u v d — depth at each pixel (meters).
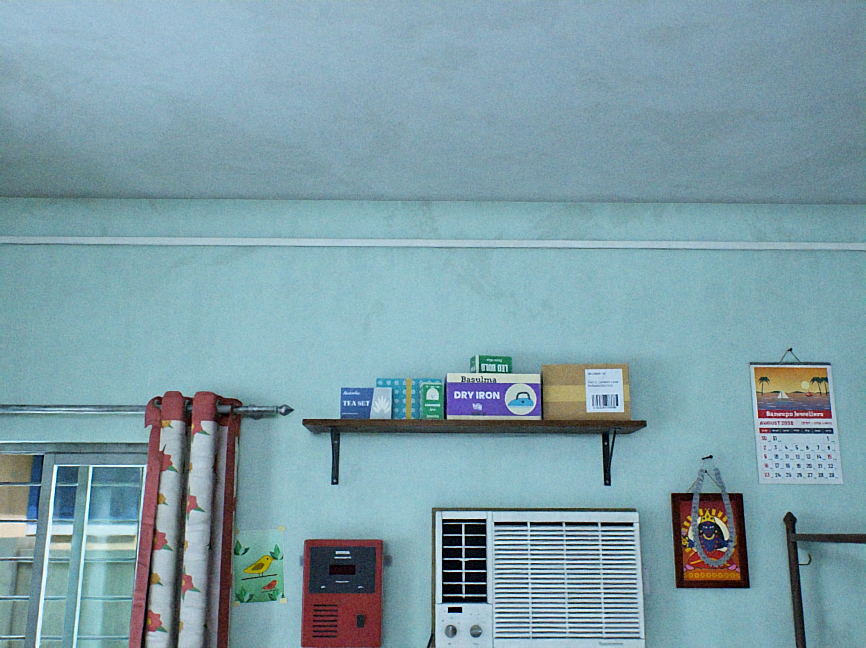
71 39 1.914
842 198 2.824
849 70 2.034
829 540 2.312
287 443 2.669
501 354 2.742
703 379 2.733
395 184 2.720
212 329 2.747
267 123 2.311
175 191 2.782
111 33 1.890
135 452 2.718
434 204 2.855
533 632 2.472
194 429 2.517
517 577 2.521
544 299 2.786
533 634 2.462
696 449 2.683
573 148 2.457
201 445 2.505
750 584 2.592
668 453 2.678
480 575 2.549
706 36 1.895
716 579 2.583
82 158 2.534
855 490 2.661
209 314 2.759
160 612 2.398
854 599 2.587
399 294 2.783
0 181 2.706
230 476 2.552
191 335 2.742
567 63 2.007
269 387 2.708
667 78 2.073
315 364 2.726
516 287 2.794
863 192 2.773
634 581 2.499
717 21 1.839
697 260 2.824
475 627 2.451
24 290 2.768
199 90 2.137
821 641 2.558
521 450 2.674
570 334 2.761
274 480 2.642
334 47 1.943
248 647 2.531
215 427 2.555
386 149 2.468
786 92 2.137
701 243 2.824
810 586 2.594
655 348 2.754
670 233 2.844
